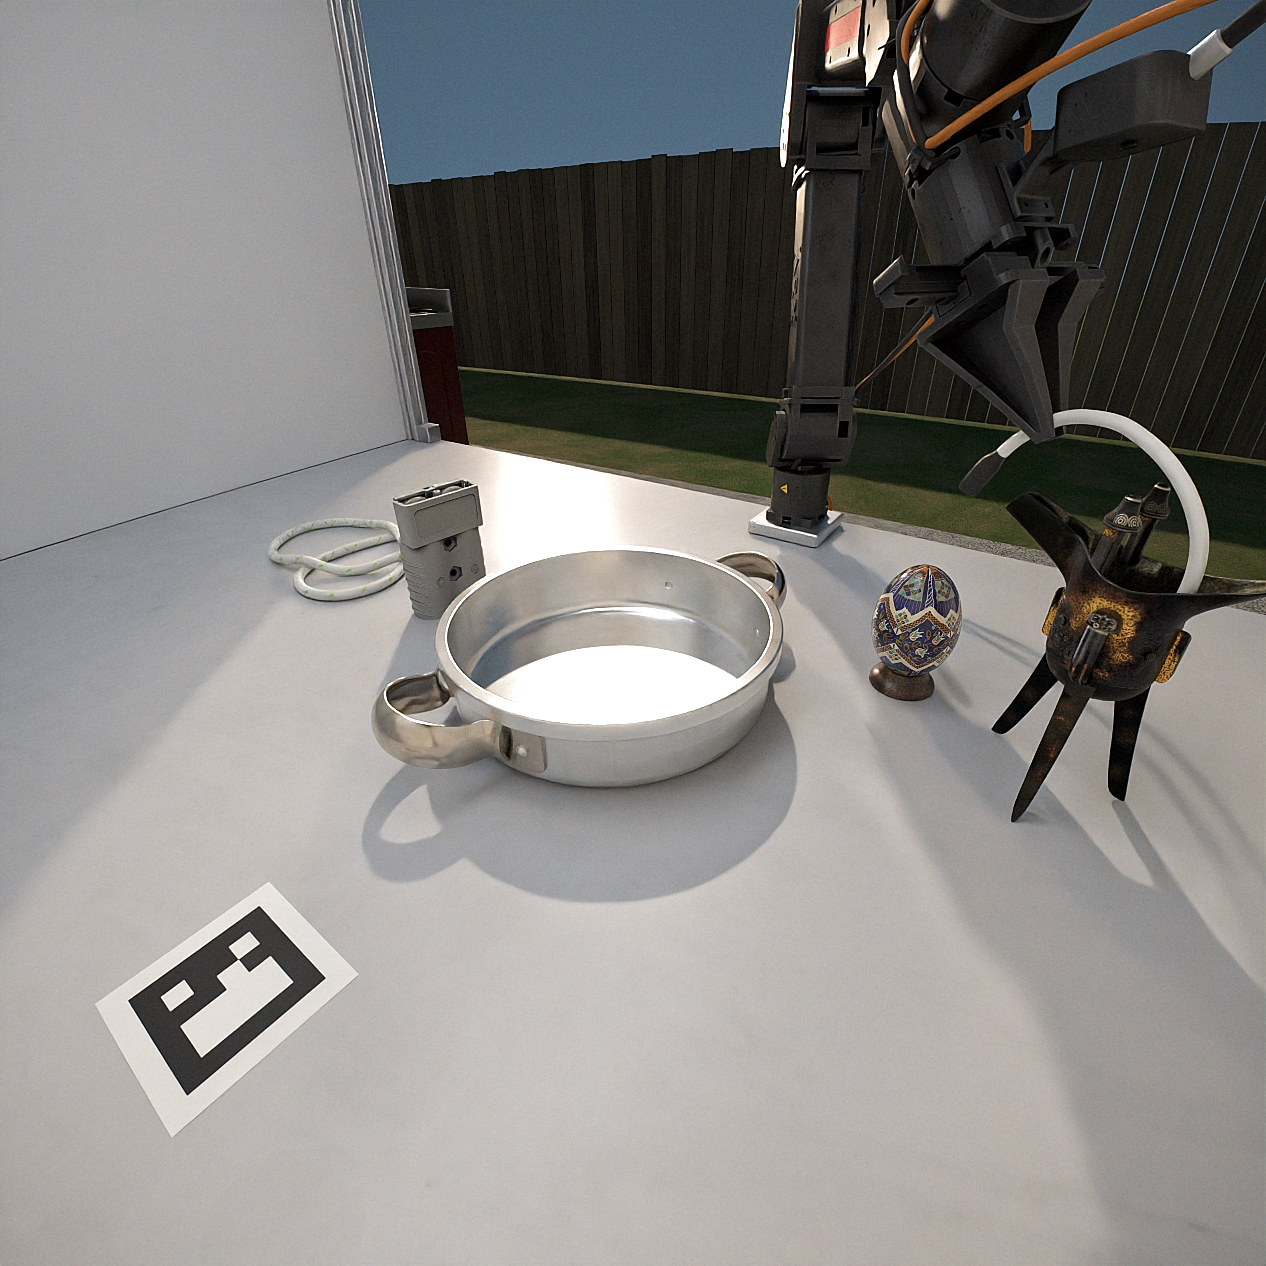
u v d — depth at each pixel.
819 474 0.664
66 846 0.349
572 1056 0.256
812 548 0.679
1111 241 3.789
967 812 0.363
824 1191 0.216
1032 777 0.347
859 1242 0.203
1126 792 0.373
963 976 0.281
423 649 0.521
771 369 5.316
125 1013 0.269
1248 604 2.033
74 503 0.737
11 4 0.565
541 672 0.485
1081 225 3.832
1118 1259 0.195
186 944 0.298
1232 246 3.500
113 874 0.333
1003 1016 0.265
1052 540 0.327
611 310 5.861
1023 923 0.302
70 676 0.494
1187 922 0.299
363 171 0.887
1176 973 0.277
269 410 0.894
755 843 0.348
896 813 0.364
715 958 0.291
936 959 0.288
